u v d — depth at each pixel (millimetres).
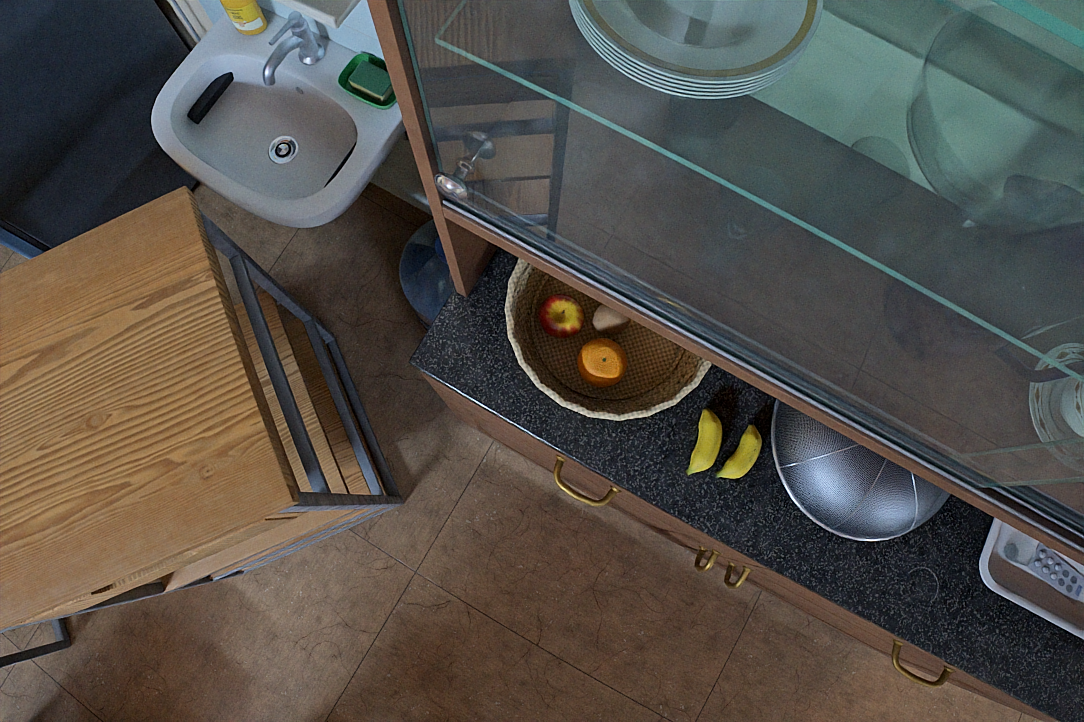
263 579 1749
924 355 696
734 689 1631
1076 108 551
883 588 939
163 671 1668
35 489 894
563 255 744
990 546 930
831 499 928
